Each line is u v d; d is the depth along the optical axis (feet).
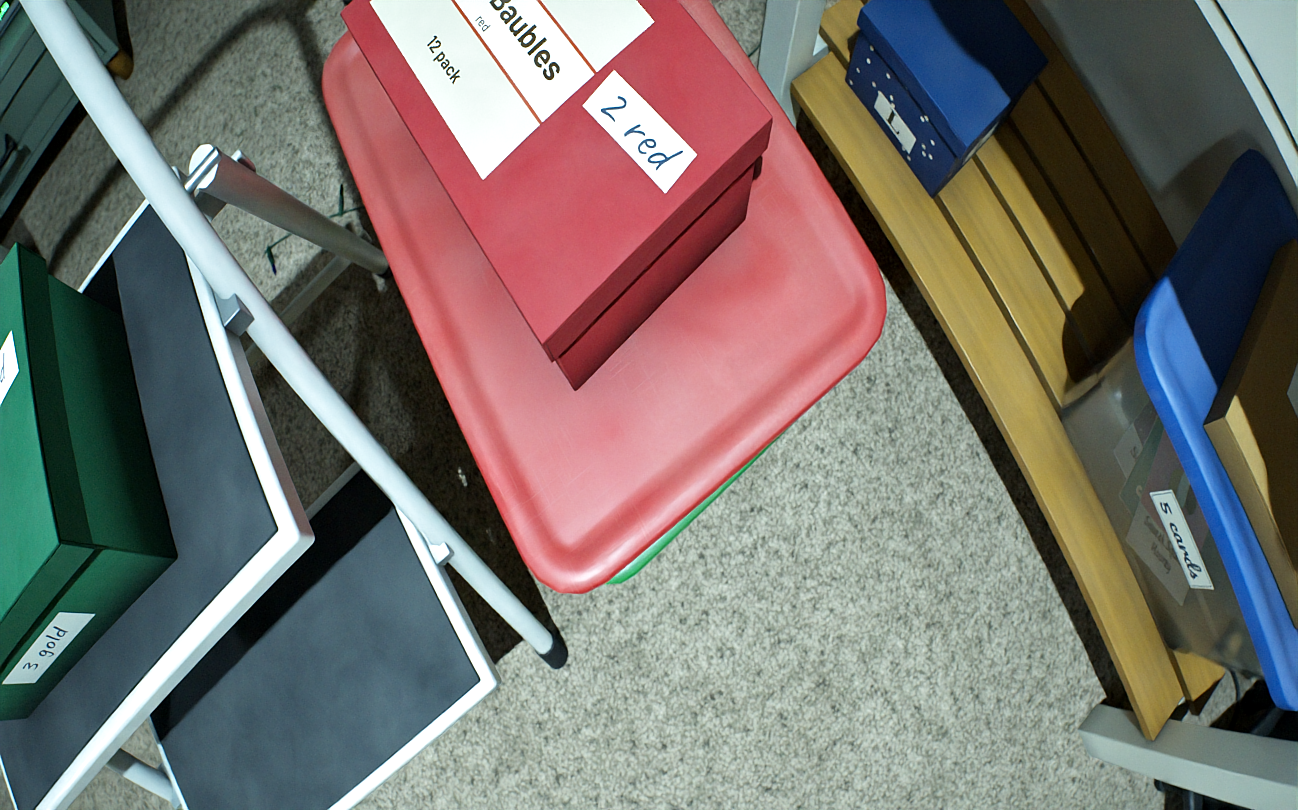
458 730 2.623
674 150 1.203
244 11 3.163
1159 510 1.750
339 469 2.784
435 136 1.225
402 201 1.622
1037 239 2.260
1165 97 2.116
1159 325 1.471
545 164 1.208
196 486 1.217
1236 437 1.332
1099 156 2.303
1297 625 1.326
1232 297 1.489
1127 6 2.076
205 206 1.363
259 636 1.931
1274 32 0.675
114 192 3.047
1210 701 2.500
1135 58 2.171
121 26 3.232
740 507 2.718
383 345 2.853
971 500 2.691
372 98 1.669
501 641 2.670
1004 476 2.699
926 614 2.634
